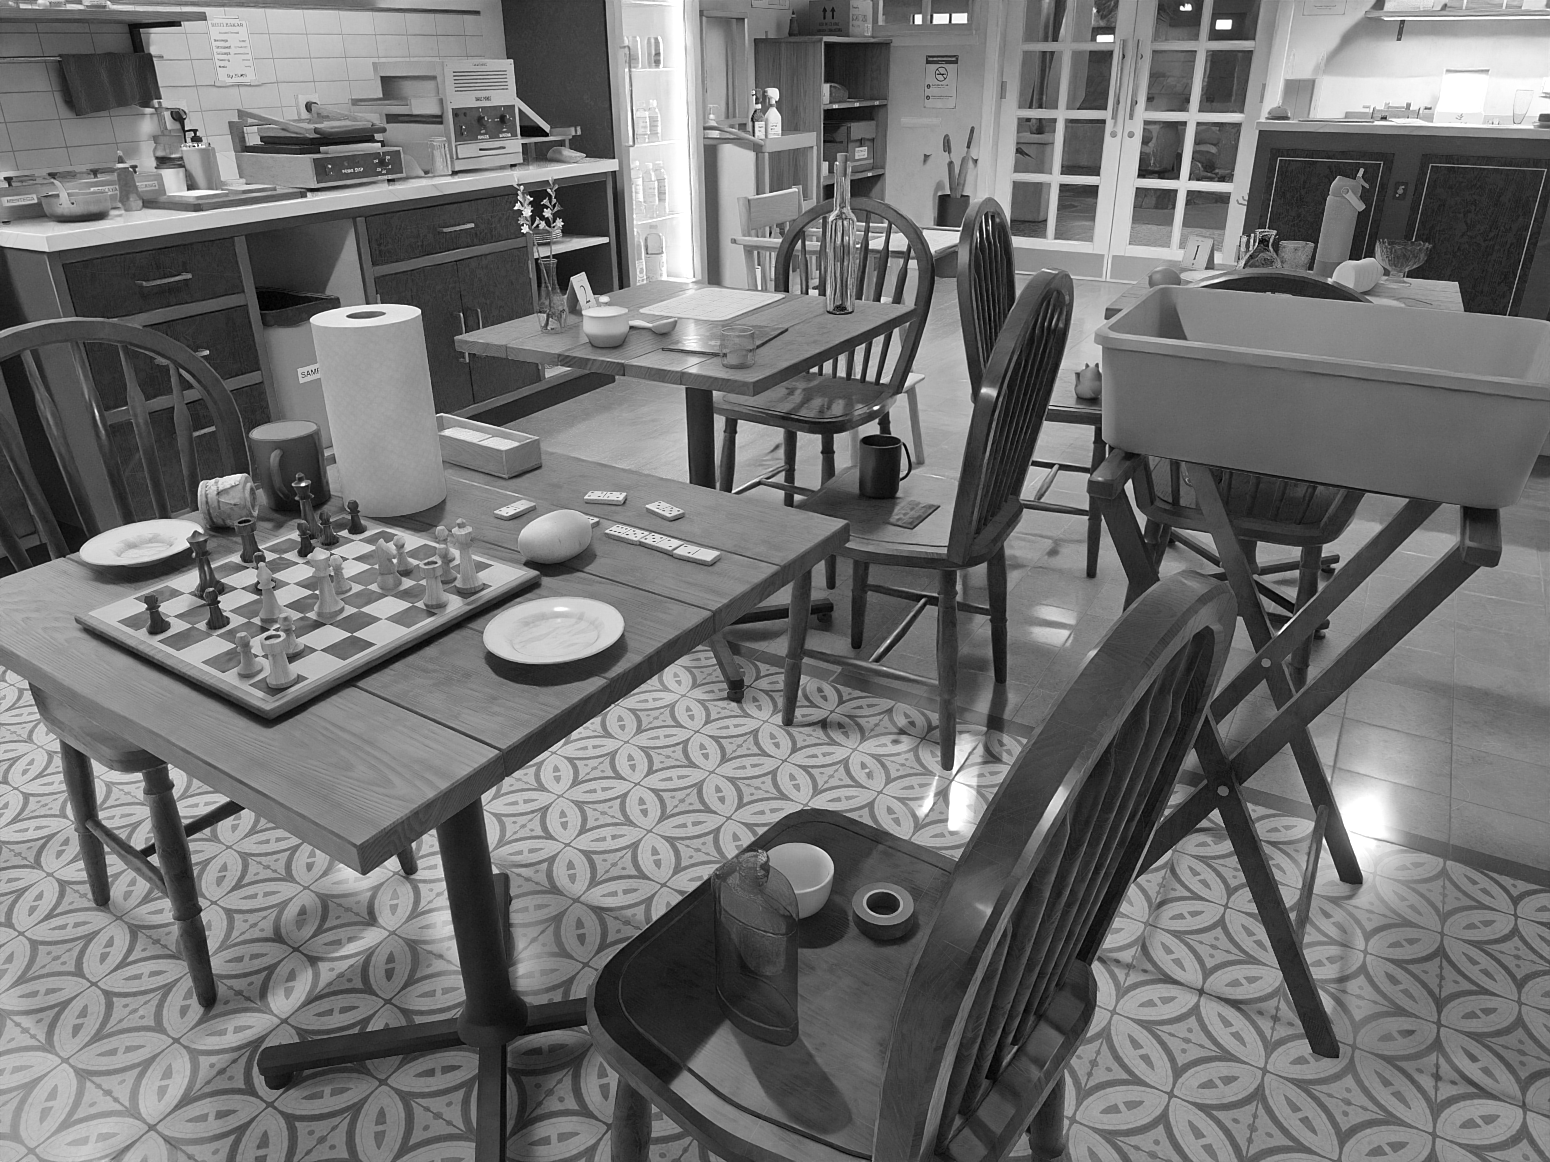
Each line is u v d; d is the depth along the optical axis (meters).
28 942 1.694
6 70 2.922
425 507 1.328
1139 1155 1.351
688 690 2.368
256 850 1.895
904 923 1.081
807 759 2.132
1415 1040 1.503
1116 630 0.685
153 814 1.465
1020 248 6.797
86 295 2.652
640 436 3.965
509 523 1.286
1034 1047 0.963
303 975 1.633
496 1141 1.320
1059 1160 1.192
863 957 1.060
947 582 1.965
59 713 1.473
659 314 2.328
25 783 2.074
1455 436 1.162
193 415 2.963
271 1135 1.385
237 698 0.913
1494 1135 1.366
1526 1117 1.388
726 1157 0.891
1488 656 2.467
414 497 1.313
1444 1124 1.382
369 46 3.893
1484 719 2.233
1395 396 1.174
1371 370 1.168
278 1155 1.360
